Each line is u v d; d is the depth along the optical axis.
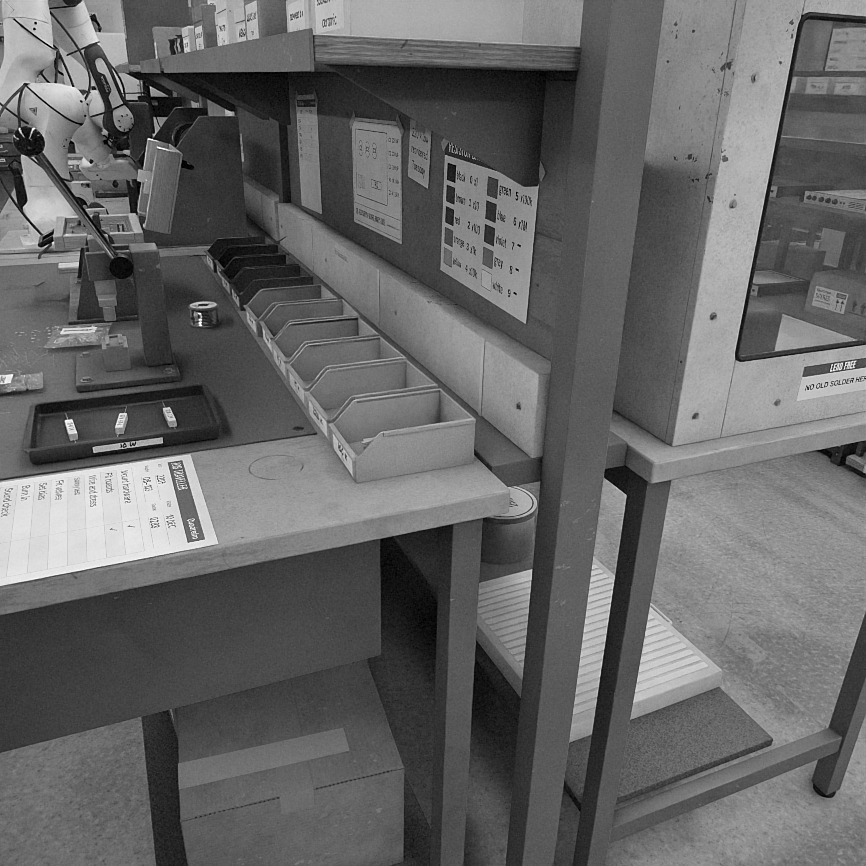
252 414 1.056
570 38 1.073
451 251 1.163
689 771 1.408
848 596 2.222
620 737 1.210
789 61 0.835
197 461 0.930
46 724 0.901
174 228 2.072
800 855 1.463
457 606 0.963
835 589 2.252
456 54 0.713
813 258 4.599
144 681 0.931
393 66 0.797
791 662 1.959
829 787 1.566
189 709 1.233
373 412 0.977
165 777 1.364
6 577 0.706
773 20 0.807
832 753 1.523
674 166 0.918
